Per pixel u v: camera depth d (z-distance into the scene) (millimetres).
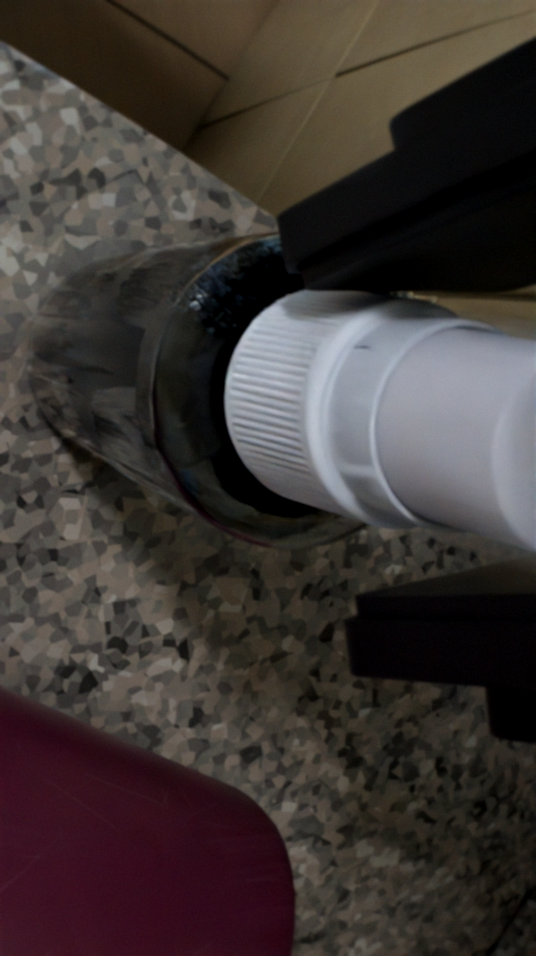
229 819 151
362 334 88
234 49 977
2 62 156
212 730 202
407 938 235
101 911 128
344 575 202
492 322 404
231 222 176
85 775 138
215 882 141
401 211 75
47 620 185
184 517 188
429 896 233
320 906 223
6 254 165
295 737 208
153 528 187
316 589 201
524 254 85
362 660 89
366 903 227
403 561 205
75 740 144
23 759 133
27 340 170
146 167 168
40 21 911
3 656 184
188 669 196
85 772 138
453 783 226
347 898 225
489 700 87
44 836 127
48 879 125
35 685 187
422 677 82
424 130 80
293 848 216
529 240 80
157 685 195
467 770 226
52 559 182
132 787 142
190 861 140
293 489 101
